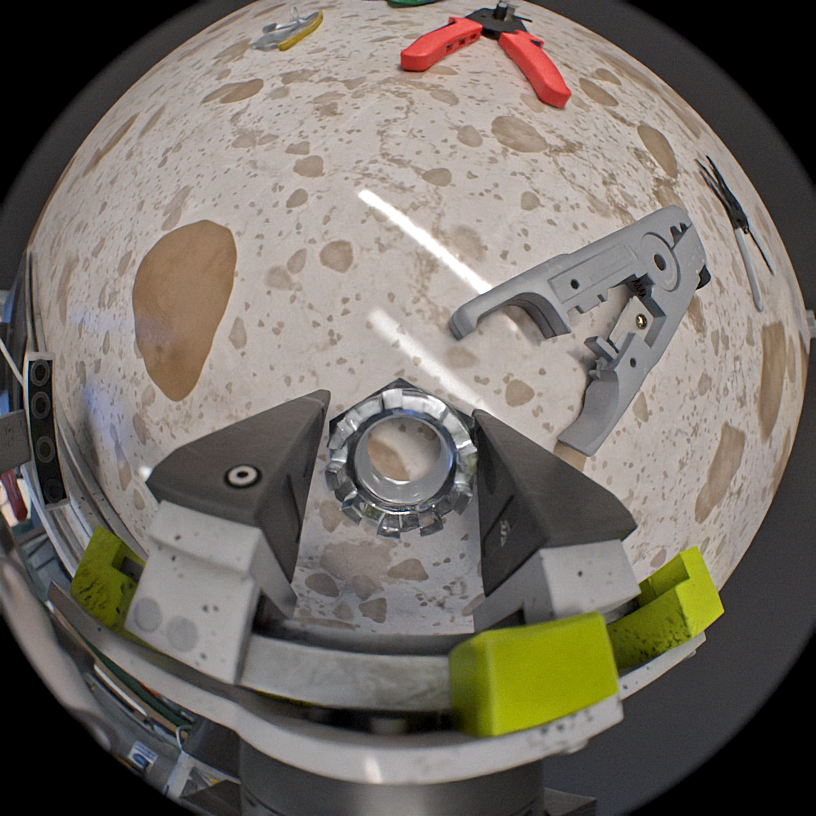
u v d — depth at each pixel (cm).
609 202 9.9
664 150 8.9
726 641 8.0
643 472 11.5
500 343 10.8
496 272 10.5
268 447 5.6
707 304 10.4
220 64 7.3
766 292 9.9
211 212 9.9
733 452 11.5
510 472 6.4
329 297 10.6
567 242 10.2
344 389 11.0
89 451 11.4
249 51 7.3
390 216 10.2
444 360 10.9
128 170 8.8
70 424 11.2
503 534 6.3
